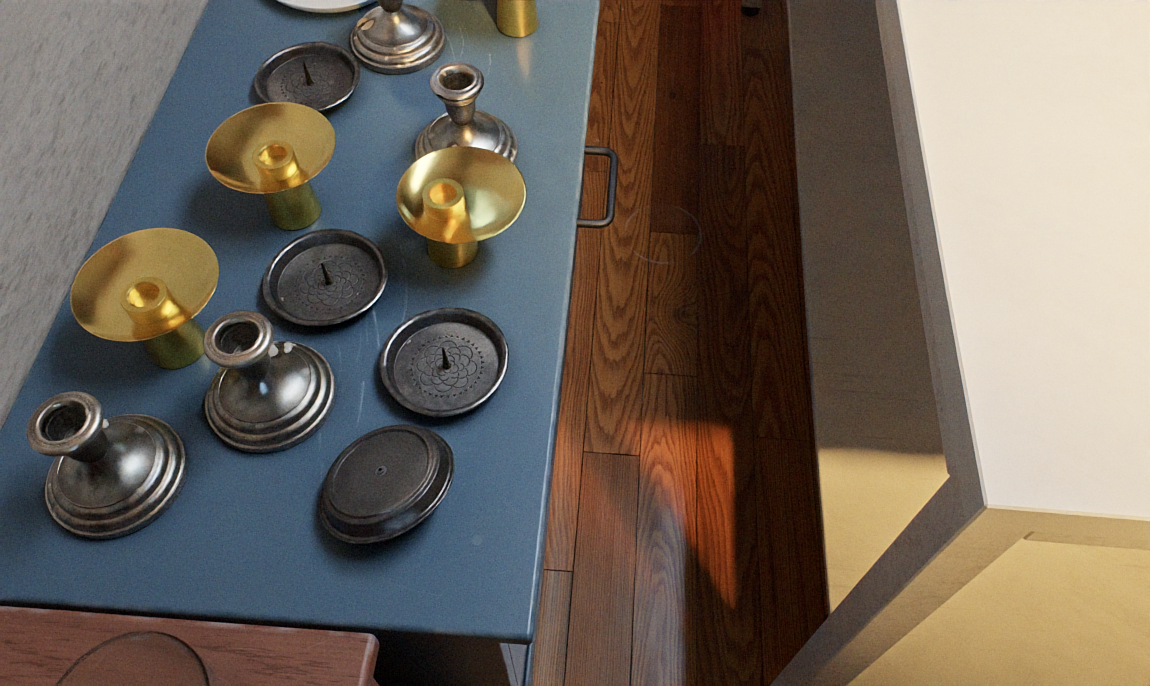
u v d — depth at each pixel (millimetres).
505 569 669
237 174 801
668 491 1242
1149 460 475
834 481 1004
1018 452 477
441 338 777
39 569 666
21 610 552
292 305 794
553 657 1118
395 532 649
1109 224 565
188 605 653
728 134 1631
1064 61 650
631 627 1139
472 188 798
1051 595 936
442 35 991
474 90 821
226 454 719
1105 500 462
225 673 532
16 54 782
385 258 832
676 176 1573
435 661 772
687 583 1171
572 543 1199
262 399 710
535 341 782
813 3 1473
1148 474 471
